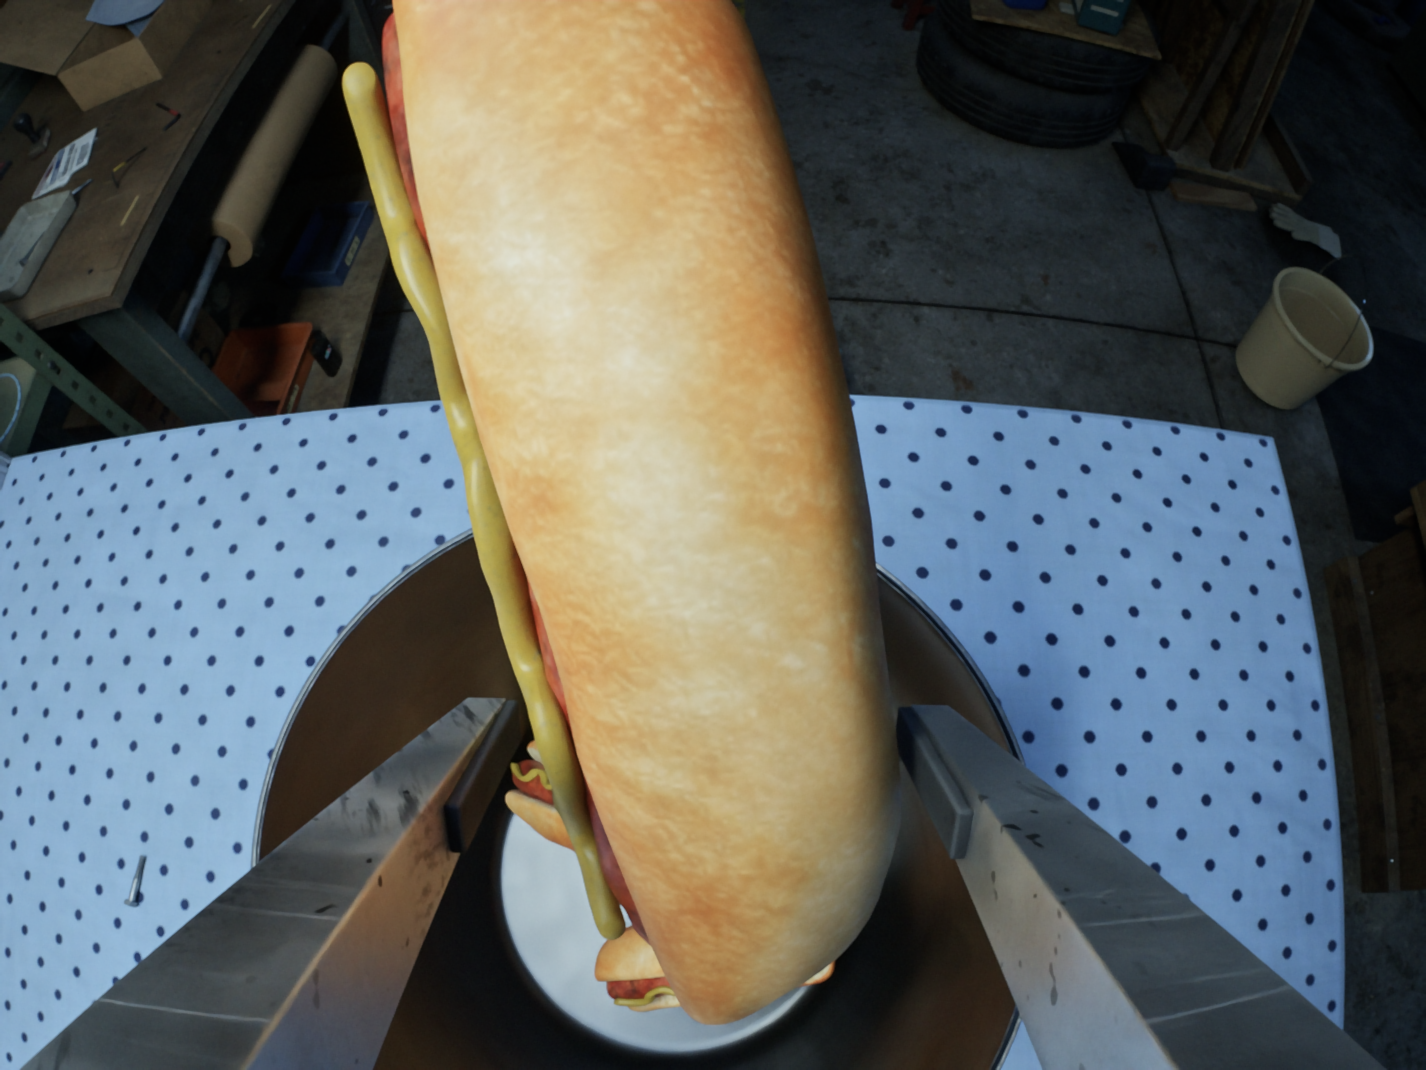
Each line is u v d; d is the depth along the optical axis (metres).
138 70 0.727
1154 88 1.798
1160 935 0.059
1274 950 0.489
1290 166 1.691
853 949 0.473
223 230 0.878
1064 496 0.575
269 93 0.922
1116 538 0.567
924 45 1.696
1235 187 1.741
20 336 0.649
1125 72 1.489
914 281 1.640
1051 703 0.536
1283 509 0.574
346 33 1.105
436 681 0.387
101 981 0.486
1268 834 0.510
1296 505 1.507
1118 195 1.732
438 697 0.396
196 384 0.880
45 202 0.675
